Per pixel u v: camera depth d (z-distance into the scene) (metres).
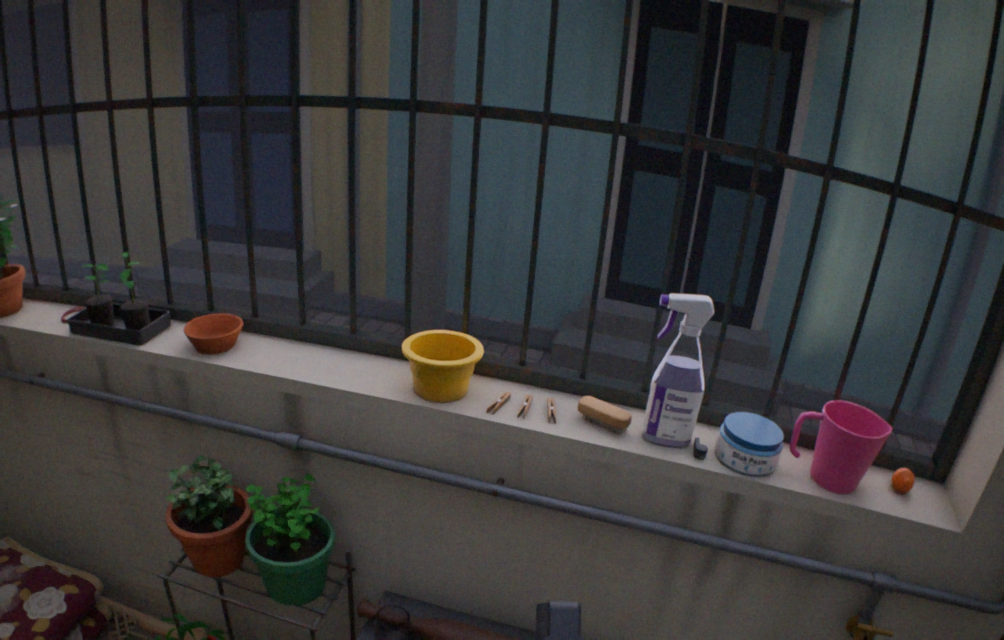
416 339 1.276
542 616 0.893
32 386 1.595
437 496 1.347
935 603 1.094
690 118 0.981
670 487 1.168
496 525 1.337
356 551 1.502
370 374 1.335
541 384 1.313
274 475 1.463
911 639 1.150
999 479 0.935
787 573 1.175
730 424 1.128
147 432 1.531
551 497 1.226
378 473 1.365
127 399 1.448
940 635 1.122
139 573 1.849
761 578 1.199
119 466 1.631
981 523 0.985
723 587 1.238
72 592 1.658
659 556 1.250
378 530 1.447
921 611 1.113
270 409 1.370
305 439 1.343
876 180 0.930
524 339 1.291
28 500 1.873
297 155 1.233
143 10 1.146
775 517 1.126
